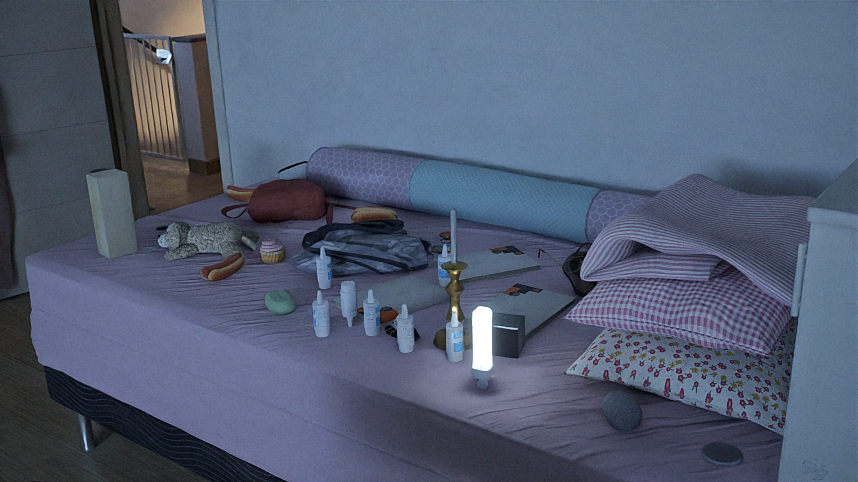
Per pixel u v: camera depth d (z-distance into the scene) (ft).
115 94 11.499
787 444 3.494
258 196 7.648
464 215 7.562
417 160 7.917
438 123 8.153
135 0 18.711
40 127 10.778
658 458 4.127
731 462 4.046
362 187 8.081
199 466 6.361
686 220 5.055
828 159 6.150
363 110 8.674
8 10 10.214
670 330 4.355
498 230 7.400
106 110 11.476
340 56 8.649
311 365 5.212
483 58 7.642
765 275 4.196
